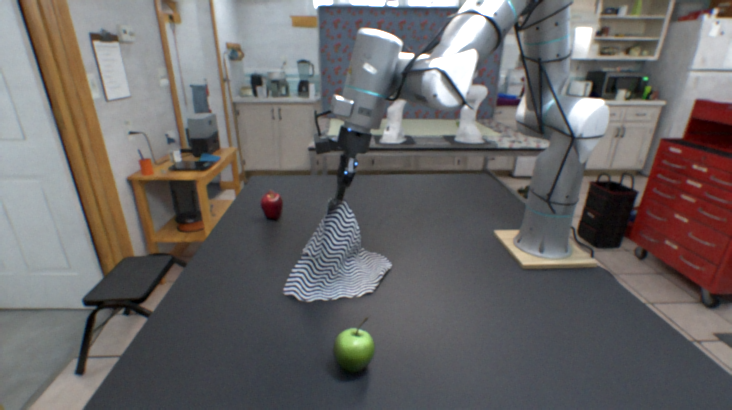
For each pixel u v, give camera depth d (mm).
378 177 1730
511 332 771
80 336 1901
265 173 4367
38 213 1860
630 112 4210
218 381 647
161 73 2438
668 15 4089
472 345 735
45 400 1552
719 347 1884
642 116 4235
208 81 3549
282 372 667
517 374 669
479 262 1030
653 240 2459
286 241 1131
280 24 4233
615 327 789
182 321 790
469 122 2690
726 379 665
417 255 1062
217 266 994
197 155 2418
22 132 1704
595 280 954
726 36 3805
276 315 812
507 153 2732
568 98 926
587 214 2885
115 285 1658
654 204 2480
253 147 4158
